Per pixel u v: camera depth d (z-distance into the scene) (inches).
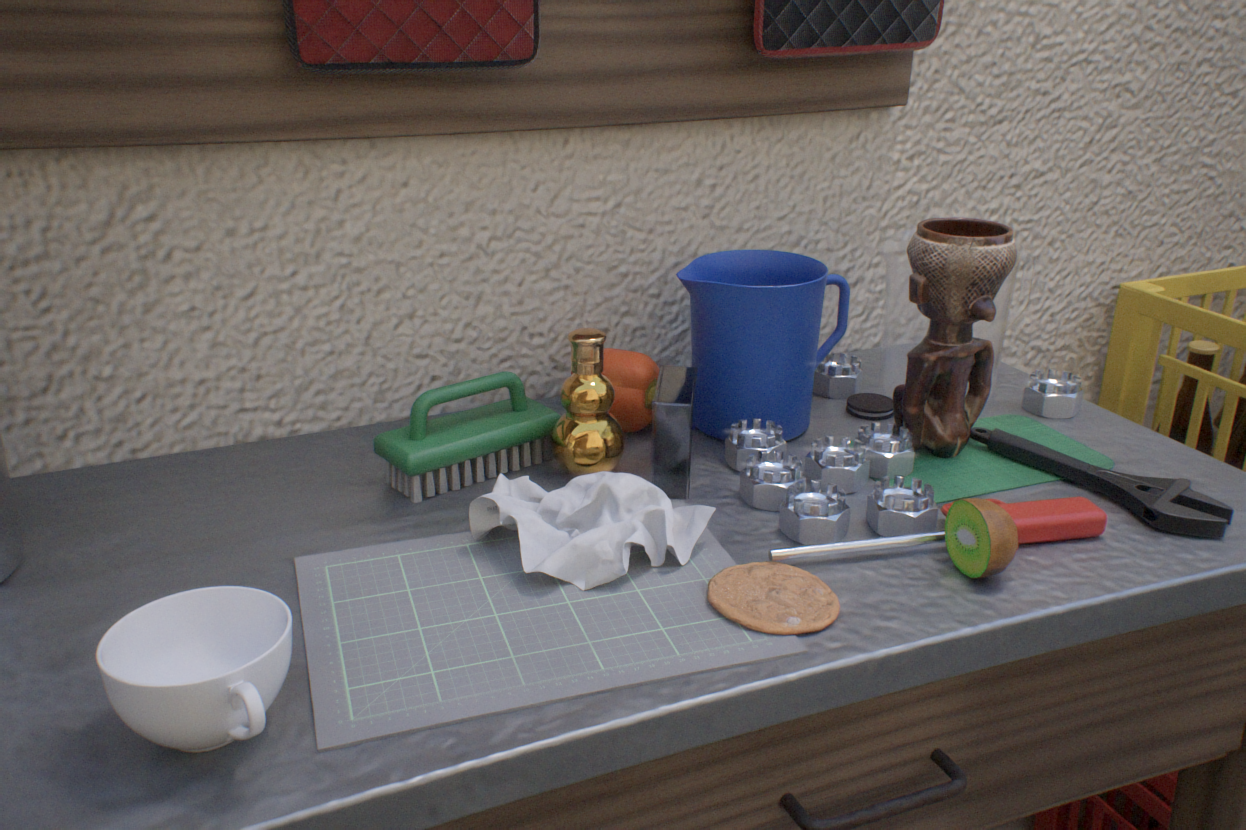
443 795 25.45
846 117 46.57
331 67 35.90
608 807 28.49
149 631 26.92
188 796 24.73
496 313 43.39
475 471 38.10
